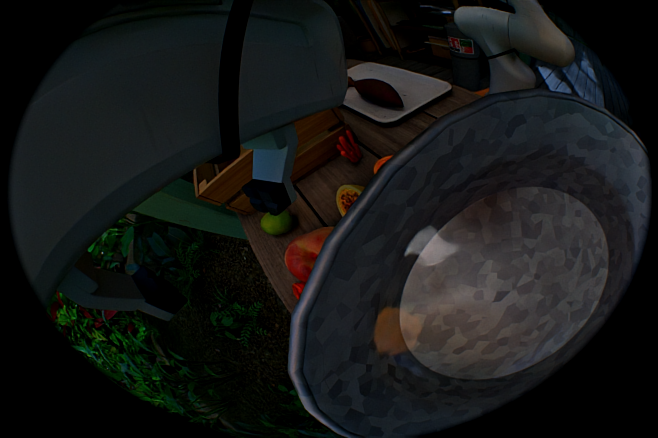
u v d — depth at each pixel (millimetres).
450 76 1127
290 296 277
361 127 377
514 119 102
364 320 127
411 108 324
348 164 349
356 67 478
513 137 119
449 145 110
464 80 932
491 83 282
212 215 404
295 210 349
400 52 1356
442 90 337
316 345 79
